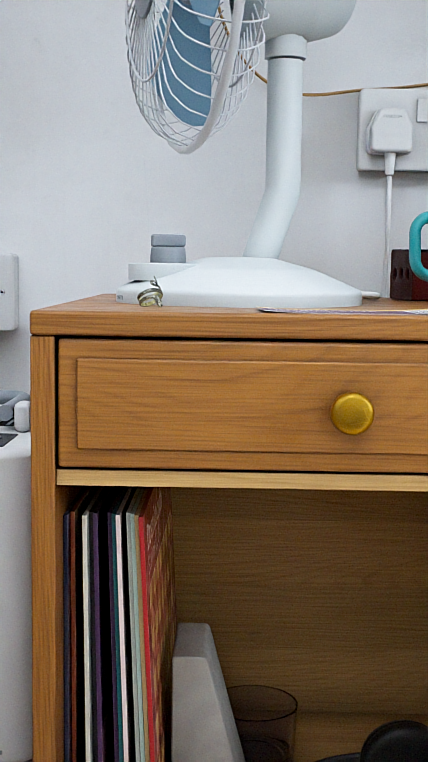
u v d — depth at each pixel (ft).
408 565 3.904
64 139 3.883
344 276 3.919
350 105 3.849
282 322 2.475
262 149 3.873
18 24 3.840
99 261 3.931
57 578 2.594
